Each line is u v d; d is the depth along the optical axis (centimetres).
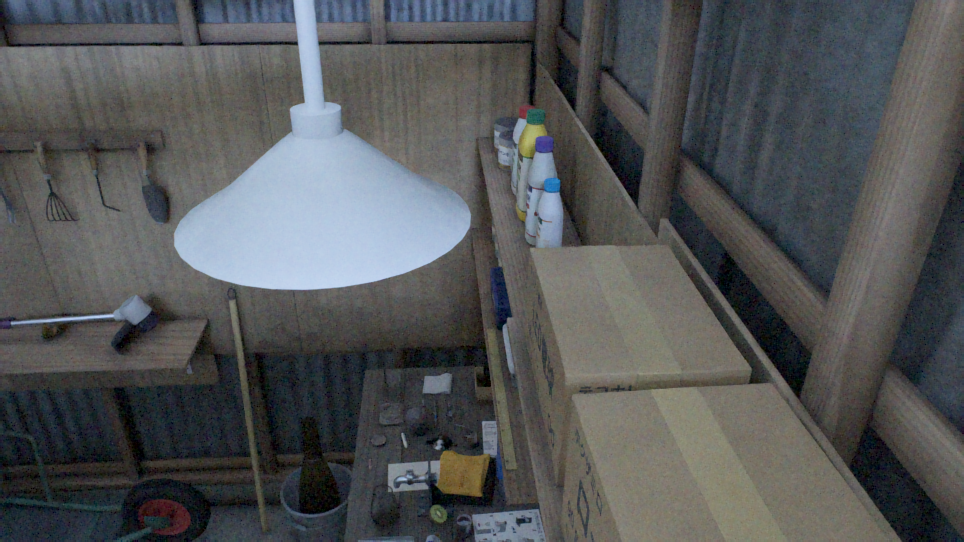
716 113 109.9
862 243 60.1
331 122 57.6
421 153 247.7
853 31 74.3
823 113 79.5
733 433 62.3
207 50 226.2
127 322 261.1
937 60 50.8
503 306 192.4
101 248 257.6
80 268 261.0
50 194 241.1
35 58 224.0
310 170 56.4
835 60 76.7
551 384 82.3
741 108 101.5
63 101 231.1
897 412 63.4
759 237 90.4
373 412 260.3
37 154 232.8
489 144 231.8
